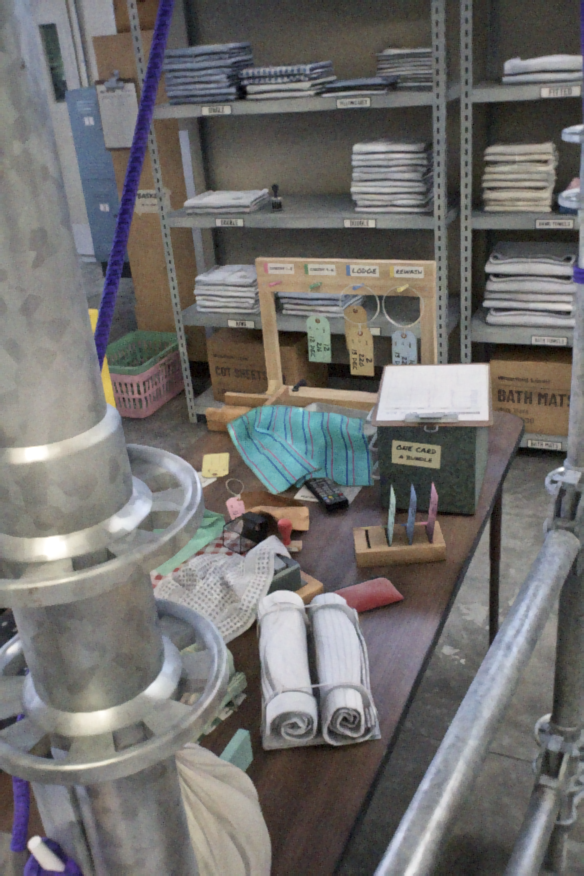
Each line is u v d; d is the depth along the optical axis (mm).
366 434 2038
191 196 4089
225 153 3930
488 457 1954
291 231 3966
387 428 1699
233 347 3867
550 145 3036
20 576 333
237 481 1955
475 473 1687
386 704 1286
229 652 1313
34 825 1143
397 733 1247
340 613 1375
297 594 1508
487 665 1099
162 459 393
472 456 1671
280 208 3553
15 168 283
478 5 3265
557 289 3197
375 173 3280
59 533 332
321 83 3425
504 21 3253
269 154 3848
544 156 3028
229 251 4138
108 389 2533
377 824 1980
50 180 296
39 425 318
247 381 3912
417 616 1466
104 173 6265
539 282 3217
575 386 1353
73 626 351
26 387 311
